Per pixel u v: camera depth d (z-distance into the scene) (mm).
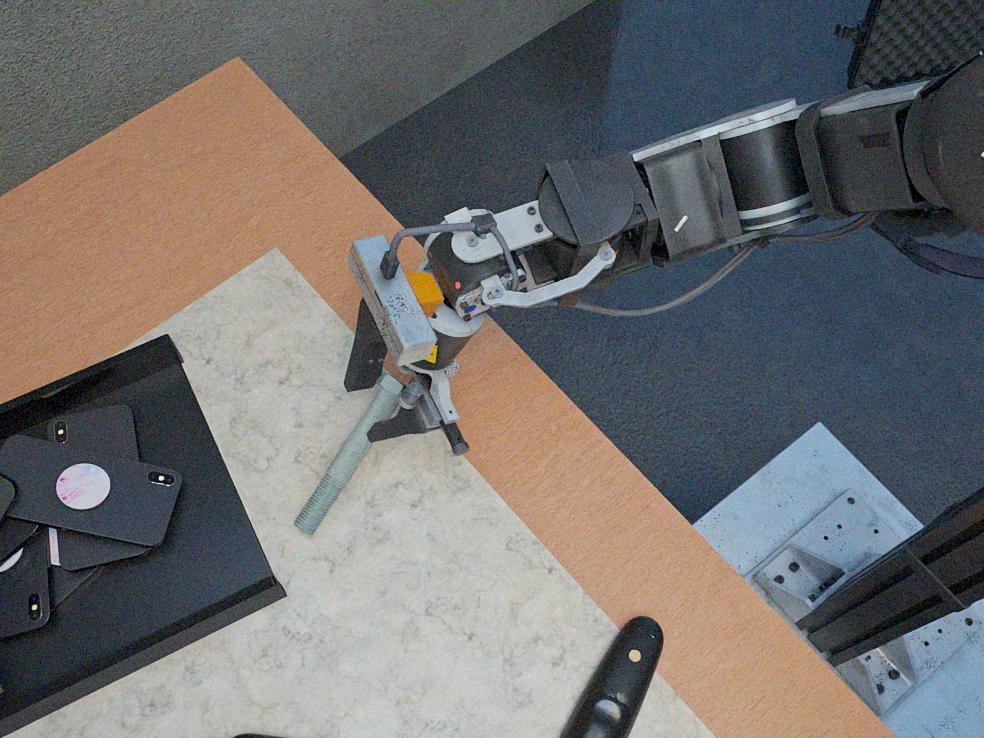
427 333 644
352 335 906
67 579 797
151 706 768
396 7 1700
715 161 670
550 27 2061
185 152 993
